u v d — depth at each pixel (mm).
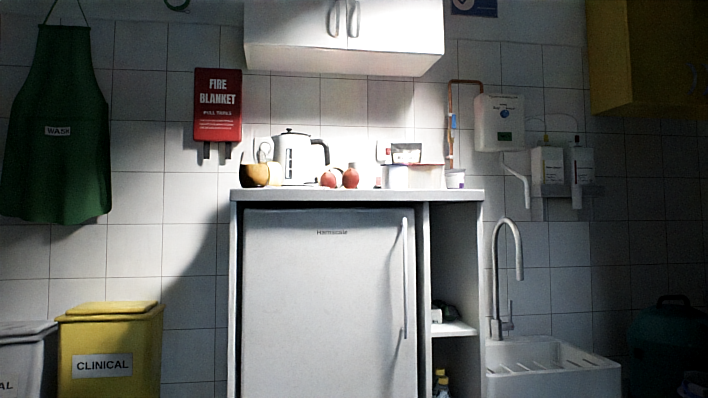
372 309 1415
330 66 1943
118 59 1898
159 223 1880
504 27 2190
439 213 1817
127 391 1604
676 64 2009
